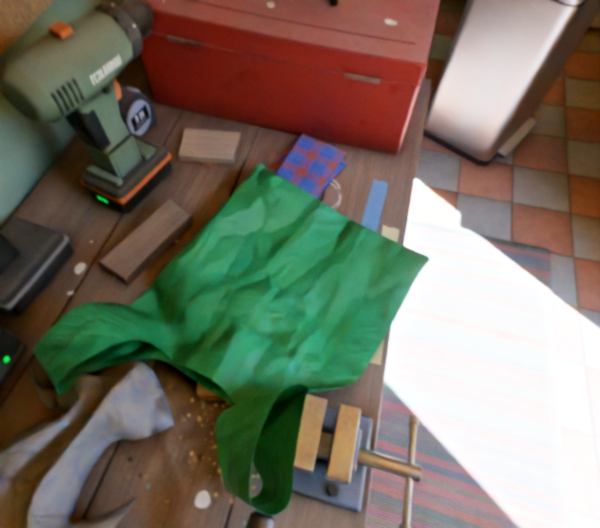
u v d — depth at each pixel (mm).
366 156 727
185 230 634
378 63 610
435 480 1211
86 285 584
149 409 468
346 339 550
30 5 590
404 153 733
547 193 1766
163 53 685
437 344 1411
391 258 603
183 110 770
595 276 1574
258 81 680
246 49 642
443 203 1725
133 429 445
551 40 1406
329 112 693
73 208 649
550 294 1523
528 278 1552
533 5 1378
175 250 618
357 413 438
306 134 739
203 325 530
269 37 619
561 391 1360
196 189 677
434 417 1294
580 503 1212
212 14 634
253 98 707
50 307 567
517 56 1487
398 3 664
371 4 661
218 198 669
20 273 539
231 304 540
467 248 1610
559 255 1615
